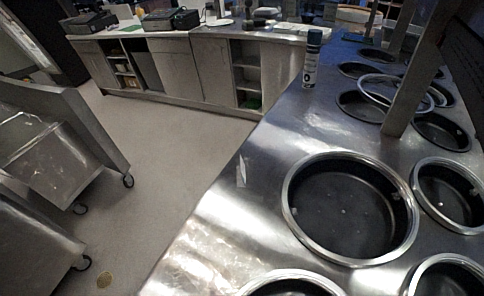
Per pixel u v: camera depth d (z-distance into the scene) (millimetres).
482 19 272
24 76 3124
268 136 710
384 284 437
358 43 1326
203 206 555
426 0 654
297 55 1423
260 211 544
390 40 1223
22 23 2207
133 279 1288
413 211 512
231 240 500
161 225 1510
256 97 2099
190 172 1796
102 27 1918
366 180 663
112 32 1826
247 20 1400
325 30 1449
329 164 662
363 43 1333
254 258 476
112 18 1966
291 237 503
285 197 534
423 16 640
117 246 1416
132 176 1699
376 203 622
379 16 1714
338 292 406
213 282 446
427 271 489
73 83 2942
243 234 509
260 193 576
